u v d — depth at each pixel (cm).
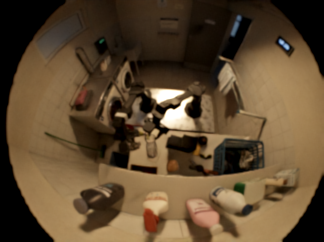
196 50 195.0
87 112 95.4
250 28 55.4
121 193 34.2
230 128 150.8
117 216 28.7
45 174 23.5
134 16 125.7
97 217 21.8
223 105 179.6
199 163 87.2
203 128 97.3
